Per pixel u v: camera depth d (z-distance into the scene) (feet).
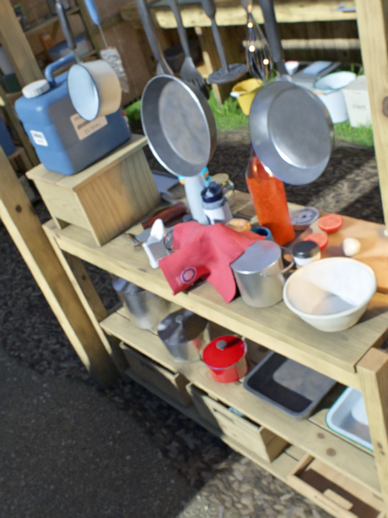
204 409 7.050
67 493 7.337
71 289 7.780
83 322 8.043
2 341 10.396
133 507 6.889
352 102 12.500
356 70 14.324
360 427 5.431
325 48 14.603
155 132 4.795
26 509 7.331
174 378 7.228
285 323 4.515
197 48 16.287
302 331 4.391
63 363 9.396
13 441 8.344
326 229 5.077
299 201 11.120
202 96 4.233
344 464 5.190
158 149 4.804
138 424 7.891
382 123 3.337
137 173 6.374
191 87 4.211
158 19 15.077
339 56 14.443
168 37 16.918
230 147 13.941
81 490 7.309
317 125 3.591
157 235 5.738
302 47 15.100
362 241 4.942
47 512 7.200
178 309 7.100
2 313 11.131
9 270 12.396
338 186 11.127
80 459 7.710
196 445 7.327
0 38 6.235
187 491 6.842
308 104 3.575
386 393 4.073
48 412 8.601
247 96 14.778
